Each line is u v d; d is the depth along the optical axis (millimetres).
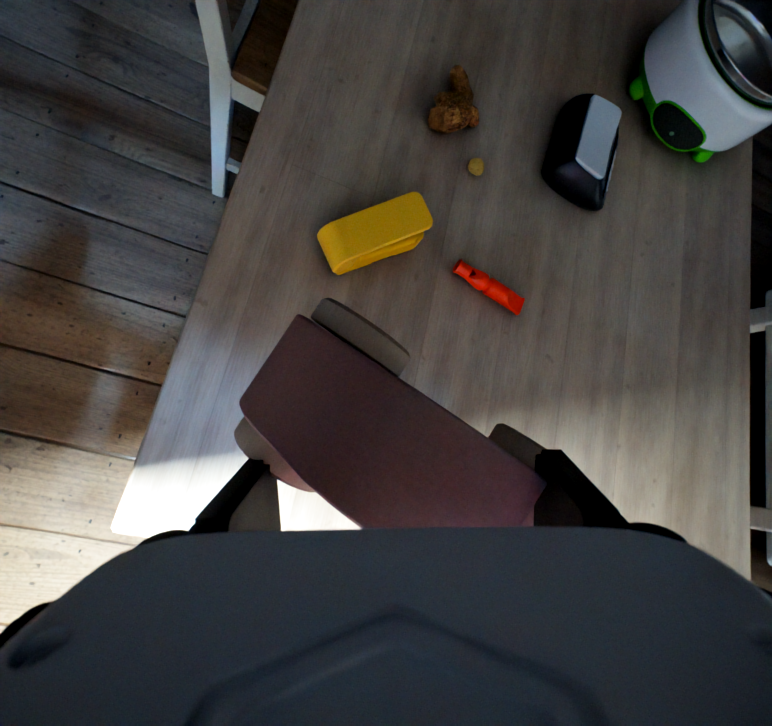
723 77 531
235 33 787
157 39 1187
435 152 492
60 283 1011
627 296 549
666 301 570
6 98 1044
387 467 108
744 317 614
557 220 533
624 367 526
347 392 116
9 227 999
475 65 535
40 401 958
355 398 114
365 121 470
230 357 383
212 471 362
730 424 567
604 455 494
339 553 63
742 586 55
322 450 113
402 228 407
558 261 522
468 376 455
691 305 583
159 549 67
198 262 1118
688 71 541
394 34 503
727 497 543
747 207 660
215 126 901
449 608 51
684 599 53
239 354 386
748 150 686
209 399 371
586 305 524
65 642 51
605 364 518
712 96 538
